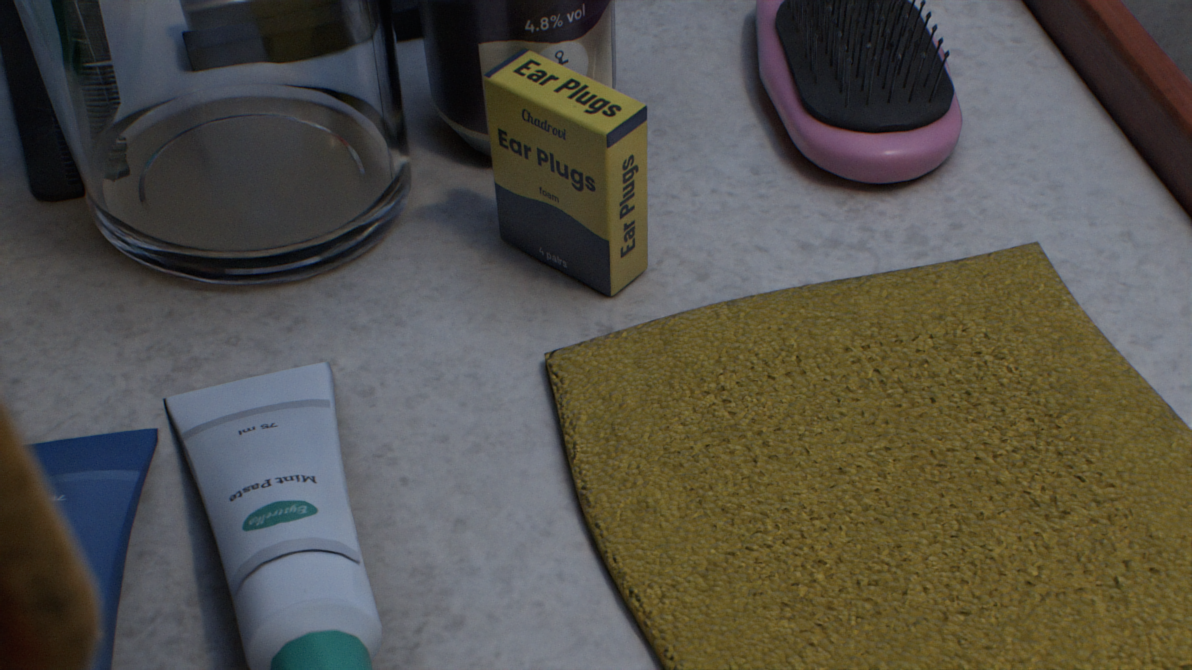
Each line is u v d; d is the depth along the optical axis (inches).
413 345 18.34
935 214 19.77
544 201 18.45
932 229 19.57
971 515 16.12
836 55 20.00
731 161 20.65
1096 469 16.48
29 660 5.62
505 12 18.70
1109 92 21.02
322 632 13.98
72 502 15.82
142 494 16.78
